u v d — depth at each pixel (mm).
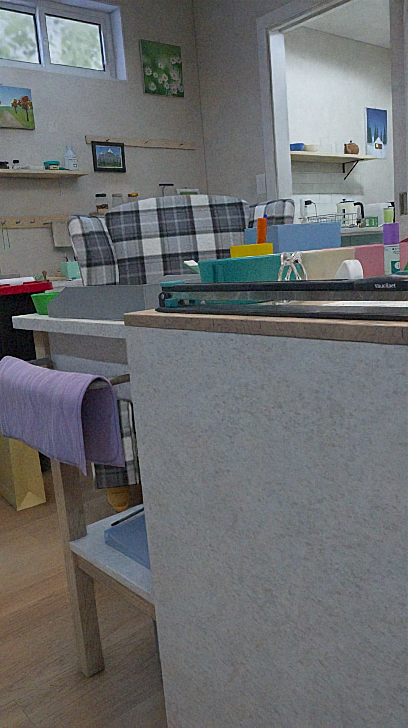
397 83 2938
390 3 2892
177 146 3825
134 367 766
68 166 3283
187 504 731
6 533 1933
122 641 1338
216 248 2348
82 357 1025
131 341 760
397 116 2968
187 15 3806
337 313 531
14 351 2317
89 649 1225
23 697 1190
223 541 690
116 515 1279
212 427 667
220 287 662
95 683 1212
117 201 3591
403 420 481
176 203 2394
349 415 521
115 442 880
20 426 994
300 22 3340
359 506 530
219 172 3915
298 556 600
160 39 3691
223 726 759
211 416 665
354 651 566
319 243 1093
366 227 4213
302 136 4583
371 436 507
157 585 820
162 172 3782
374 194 5233
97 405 884
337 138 4850
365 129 5061
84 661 1227
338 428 532
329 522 561
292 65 4450
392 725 547
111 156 3513
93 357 996
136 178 3663
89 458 926
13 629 1417
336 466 542
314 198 4722
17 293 2243
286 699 655
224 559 694
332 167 4840
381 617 534
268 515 623
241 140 3719
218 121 3839
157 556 807
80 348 1024
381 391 491
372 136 5111
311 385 547
